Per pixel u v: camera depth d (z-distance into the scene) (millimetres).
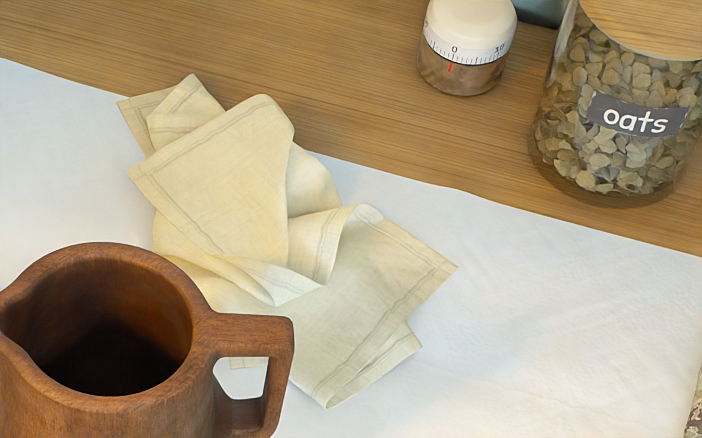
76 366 931
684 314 1036
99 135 1094
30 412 806
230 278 1012
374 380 995
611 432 986
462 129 1111
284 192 1022
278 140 1041
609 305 1037
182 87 1102
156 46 1140
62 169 1077
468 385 1000
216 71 1130
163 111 1100
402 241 1048
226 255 1002
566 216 1075
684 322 1032
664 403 998
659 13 951
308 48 1145
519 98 1129
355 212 1047
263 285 1004
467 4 1089
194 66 1132
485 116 1118
